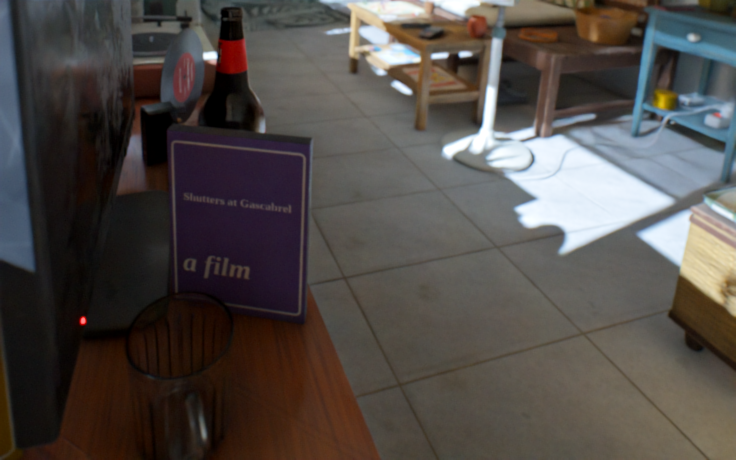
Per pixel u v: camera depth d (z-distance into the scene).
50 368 0.314
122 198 0.677
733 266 1.087
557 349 1.199
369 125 2.383
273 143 0.465
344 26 4.272
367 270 1.441
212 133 0.475
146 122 0.769
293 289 0.494
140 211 0.651
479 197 1.818
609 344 1.216
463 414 1.040
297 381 0.441
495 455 0.963
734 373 1.148
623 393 1.094
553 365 1.157
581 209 1.762
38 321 0.303
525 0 3.126
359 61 3.340
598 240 1.599
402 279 1.410
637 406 1.066
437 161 2.065
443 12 3.043
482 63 2.363
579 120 2.504
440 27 2.514
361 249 1.528
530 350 1.195
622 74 2.872
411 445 0.977
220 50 0.611
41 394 0.314
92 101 0.457
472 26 2.324
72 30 0.384
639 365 1.162
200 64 0.988
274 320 0.505
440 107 2.618
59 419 0.328
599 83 3.021
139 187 0.730
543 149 2.193
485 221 1.680
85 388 0.430
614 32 2.386
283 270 0.491
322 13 4.726
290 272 0.490
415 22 2.605
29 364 0.308
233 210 0.486
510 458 0.959
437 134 2.309
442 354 1.178
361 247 1.537
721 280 1.111
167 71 0.854
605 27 2.395
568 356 1.181
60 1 0.350
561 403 1.068
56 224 0.328
